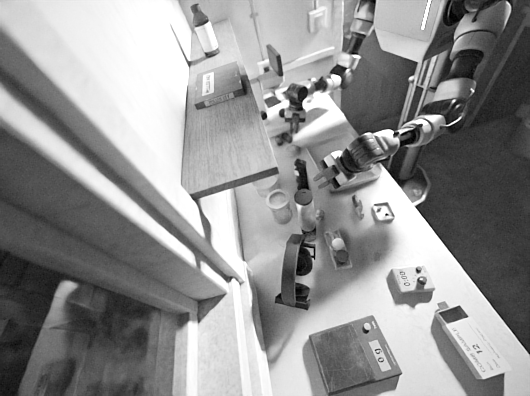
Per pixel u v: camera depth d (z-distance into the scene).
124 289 0.365
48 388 1.325
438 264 0.653
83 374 1.565
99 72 0.313
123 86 0.363
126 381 1.473
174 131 0.522
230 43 0.905
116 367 1.539
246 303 0.590
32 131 0.193
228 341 0.489
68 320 1.649
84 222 0.275
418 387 0.517
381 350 0.556
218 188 0.443
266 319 0.679
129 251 0.339
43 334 1.378
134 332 1.650
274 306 0.695
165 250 0.355
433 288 0.605
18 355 1.239
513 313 1.205
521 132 1.645
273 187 0.914
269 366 0.609
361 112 1.868
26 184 0.221
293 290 0.548
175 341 0.479
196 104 0.626
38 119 0.202
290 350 0.619
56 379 1.376
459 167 1.792
